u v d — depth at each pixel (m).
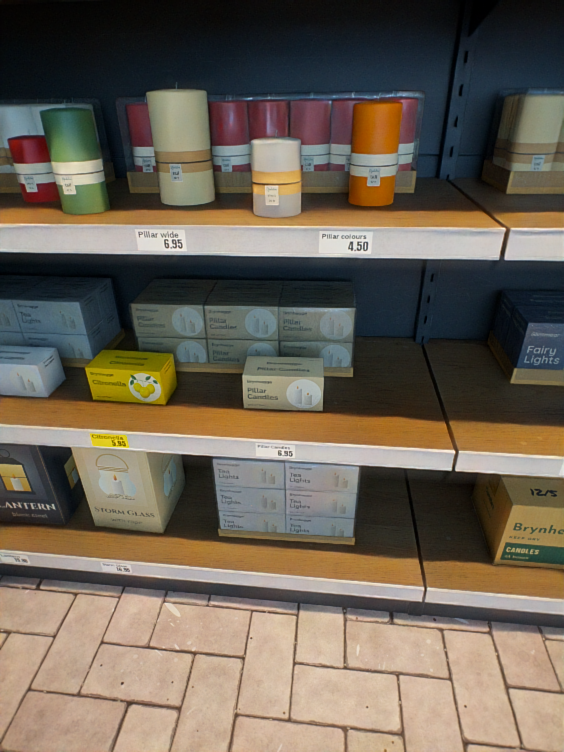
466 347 1.082
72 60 0.913
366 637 1.015
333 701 0.909
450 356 1.047
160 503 1.061
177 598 1.101
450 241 0.601
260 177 0.644
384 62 0.858
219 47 0.875
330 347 0.954
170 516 1.133
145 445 0.840
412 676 0.945
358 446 0.787
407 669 0.957
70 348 1.020
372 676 0.946
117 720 0.888
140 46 0.888
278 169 0.632
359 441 0.799
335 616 1.056
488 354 1.052
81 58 0.909
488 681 0.934
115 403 0.912
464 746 0.845
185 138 0.703
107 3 0.860
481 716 0.882
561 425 0.826
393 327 1.121
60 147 0.658
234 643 1.008
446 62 0.847
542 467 0.765
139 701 0.917
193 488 1.212
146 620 1.056
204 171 0.740
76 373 1.014
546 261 1.004
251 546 1.053
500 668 0.959
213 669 0.963
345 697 0.914
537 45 0.820
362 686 0.930
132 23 0.871
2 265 1.155
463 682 0.933
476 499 1.128
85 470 1.019
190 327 0.961
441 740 0.852
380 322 1.119
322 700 0.911
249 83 0.899
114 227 0.640
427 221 0.629
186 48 0.882
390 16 0.823
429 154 0.927
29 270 1.154
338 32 0.843
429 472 1.246
